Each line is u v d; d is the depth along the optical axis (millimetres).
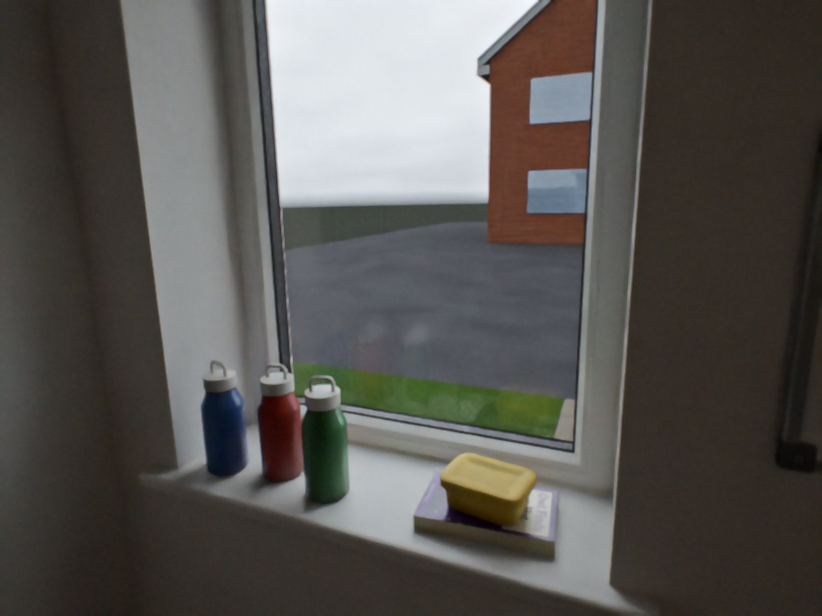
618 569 549
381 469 800
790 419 444
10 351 712
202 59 804
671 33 436
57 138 751
